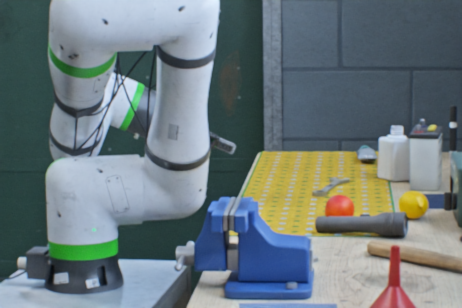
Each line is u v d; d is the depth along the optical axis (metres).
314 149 4.672
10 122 4.980
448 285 1.992
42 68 4.937
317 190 2.754
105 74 2.366
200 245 1.968
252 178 2.970
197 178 2.508
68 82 2.364
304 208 2.608
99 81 2.372
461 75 4.584
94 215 2.495
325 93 4.639
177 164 2.463
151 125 2.474
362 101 4.631
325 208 2.466
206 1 2.280
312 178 2.958
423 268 2.102
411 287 1.983
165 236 4.989
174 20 2.268
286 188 2.836
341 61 4.618
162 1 2.265
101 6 2.233
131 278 2.621
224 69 4.871
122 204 2.502
